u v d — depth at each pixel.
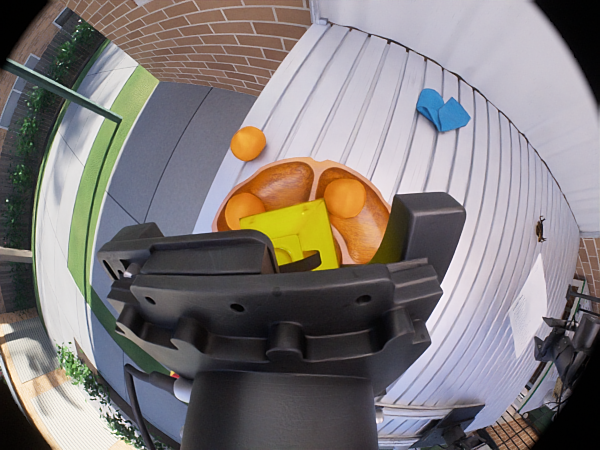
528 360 0.202
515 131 0.260
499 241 0.274
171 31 0.598
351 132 0.328
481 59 0.189
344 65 0.332
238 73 0.971
